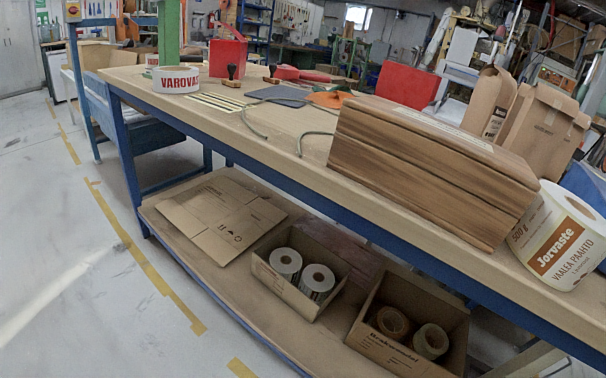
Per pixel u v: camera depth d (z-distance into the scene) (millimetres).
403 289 770
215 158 2002
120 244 1114
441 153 210
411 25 7072
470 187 202
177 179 1368
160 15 531
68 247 1010
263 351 841
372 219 271
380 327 667
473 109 469
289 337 706
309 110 520
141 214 1046
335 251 1048
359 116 251
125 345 737
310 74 839
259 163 385
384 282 808
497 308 228
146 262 1066
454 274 252
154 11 6846
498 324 1018
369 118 245
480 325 1014
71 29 920
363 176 276
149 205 1089
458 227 223
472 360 815
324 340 712
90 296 849
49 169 1487
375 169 263
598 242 136
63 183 1394
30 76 3006
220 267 885
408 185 244
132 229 1214
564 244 162
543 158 377
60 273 885
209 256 902
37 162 1527
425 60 4375
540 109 351
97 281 916
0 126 1945
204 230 1000
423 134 215
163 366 716
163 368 710
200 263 882
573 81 2721
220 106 443
